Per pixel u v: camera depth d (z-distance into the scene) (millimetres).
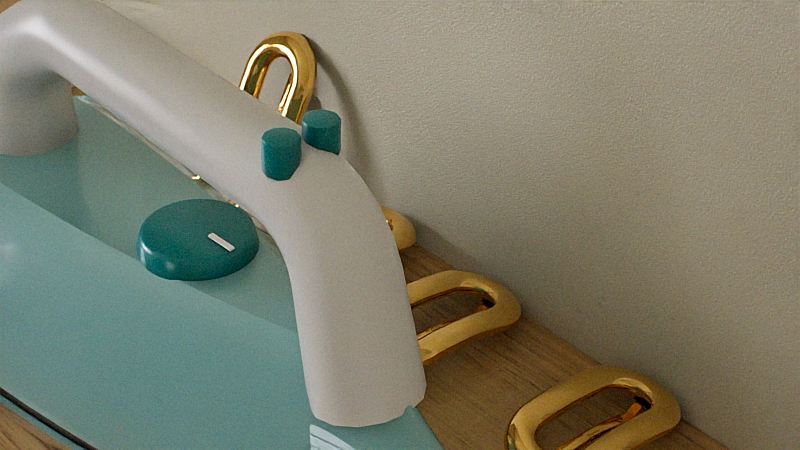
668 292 564
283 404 492
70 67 521
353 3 647
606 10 537
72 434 554
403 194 669
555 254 605
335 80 677
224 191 481
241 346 499
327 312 462
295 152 457
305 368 482
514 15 574
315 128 463
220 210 539
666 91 529
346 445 484
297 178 459
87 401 537
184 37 763
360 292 459
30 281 543
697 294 553
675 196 544
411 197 665
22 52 542
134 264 525
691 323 561
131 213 549
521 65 581
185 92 488
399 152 660
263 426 496
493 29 585
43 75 551
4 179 565
